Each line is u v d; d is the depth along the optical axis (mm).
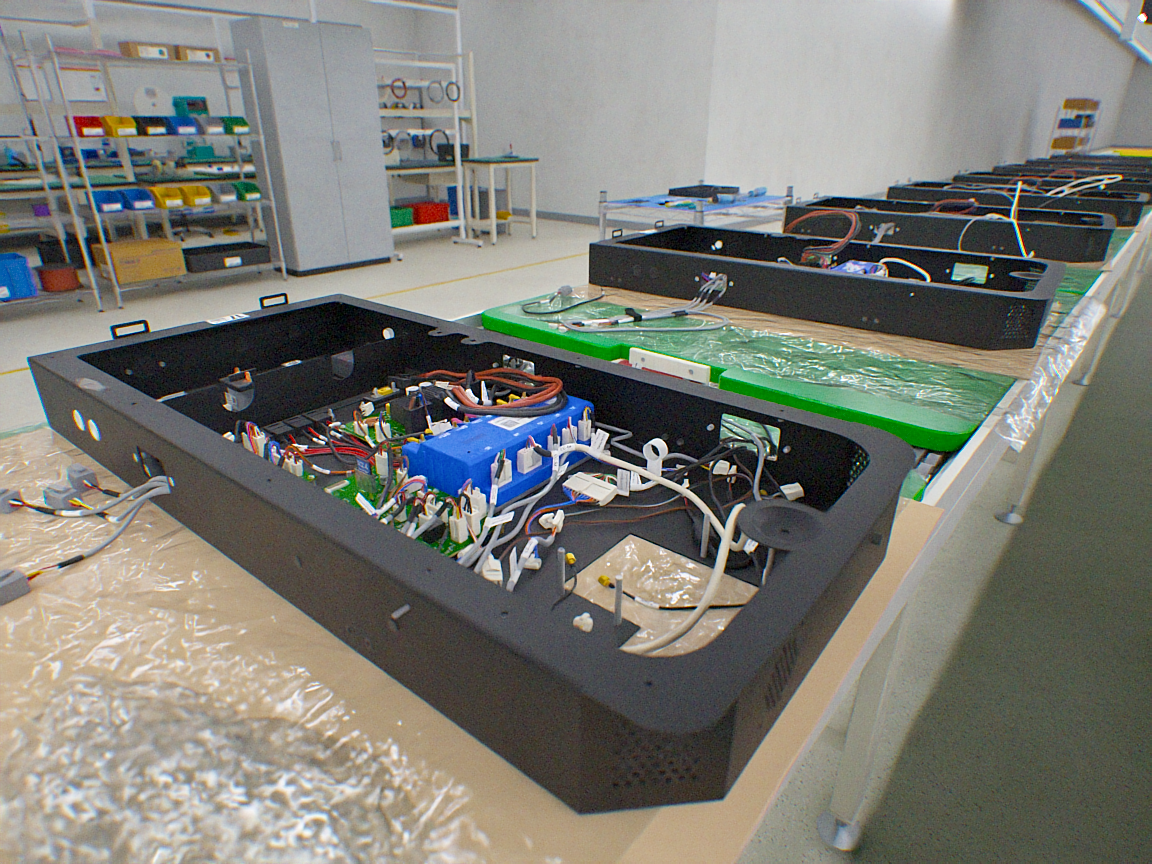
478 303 4792
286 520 530
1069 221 2346
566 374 913
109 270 4483
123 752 446
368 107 5517
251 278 5477
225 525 616
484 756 445
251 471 586
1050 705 1529
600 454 760
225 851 387
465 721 455
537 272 5765
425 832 398
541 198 8716
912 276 1675
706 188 2771
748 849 1223
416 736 459
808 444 728
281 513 532
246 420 885
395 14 8957
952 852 1220
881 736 1449
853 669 663
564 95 8005
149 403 723
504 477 723
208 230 7248
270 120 5049
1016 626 1767
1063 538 2142
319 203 5425
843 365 1169
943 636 1731
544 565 632
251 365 1091
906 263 1596
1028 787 1340
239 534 601
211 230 7743
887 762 1390
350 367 1072
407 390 933
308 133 5209
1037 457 2656
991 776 1362
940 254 1623
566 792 406
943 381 1100
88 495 746
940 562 2021
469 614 420
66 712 476
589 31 7532
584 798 400
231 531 611
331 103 5280
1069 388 3346
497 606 427
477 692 433
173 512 696
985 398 1034
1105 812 1293
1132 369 3609
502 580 592
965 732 1460
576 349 1304
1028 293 1205
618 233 7747
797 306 1410
